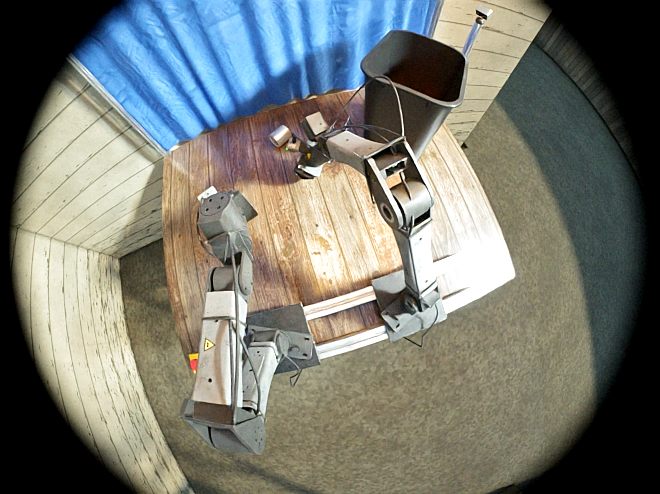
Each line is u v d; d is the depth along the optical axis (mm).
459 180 769
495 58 783
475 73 913
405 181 359
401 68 640
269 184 778
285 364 592
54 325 728
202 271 709
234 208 354
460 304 624
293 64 693
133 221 1276
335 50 680
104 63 335
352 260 708
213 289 346
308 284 693
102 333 1163
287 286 693
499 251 700
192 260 718
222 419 206
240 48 553
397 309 614
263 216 749
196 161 819
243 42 537
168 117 685
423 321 612
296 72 733
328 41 635
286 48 617
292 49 621
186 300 685
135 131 684
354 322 663
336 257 711
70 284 973
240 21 455
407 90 408
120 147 704
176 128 762
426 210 361
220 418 207
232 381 223
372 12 525
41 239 762
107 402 893
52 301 766
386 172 357
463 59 465
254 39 538
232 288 337
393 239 721
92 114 473
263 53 599
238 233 380
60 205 712
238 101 770
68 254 1009
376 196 372
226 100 751
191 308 678
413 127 522
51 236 842
